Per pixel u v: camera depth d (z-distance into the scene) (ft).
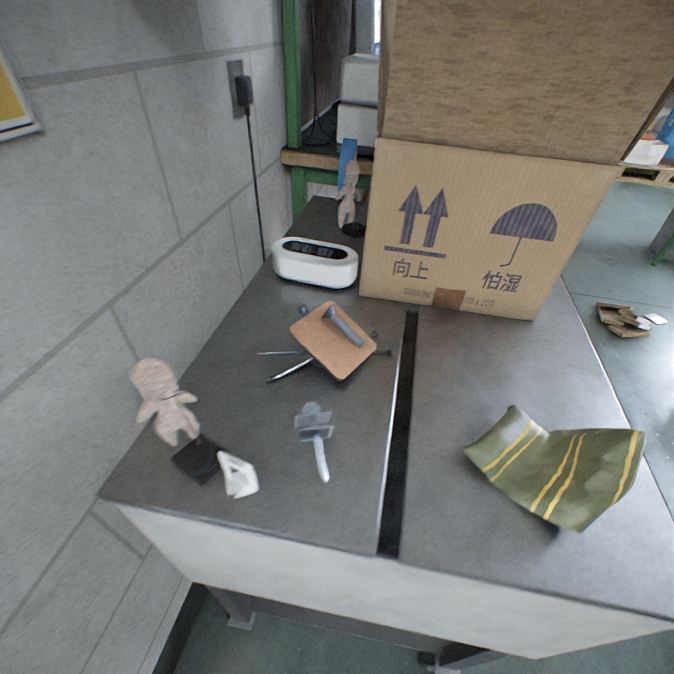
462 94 1.249
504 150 1.369
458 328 1.805
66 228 1.217
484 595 1.151
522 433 1.246
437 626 1.585
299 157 2.967
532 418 1.424
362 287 1.904
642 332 6.268
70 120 1.161
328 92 3.659
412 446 1.293
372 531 1.072
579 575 1.025
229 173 2.228
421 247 1.692
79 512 1.517
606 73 1.143
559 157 1.357
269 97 2.590
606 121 1.243
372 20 2.821
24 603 1.329
